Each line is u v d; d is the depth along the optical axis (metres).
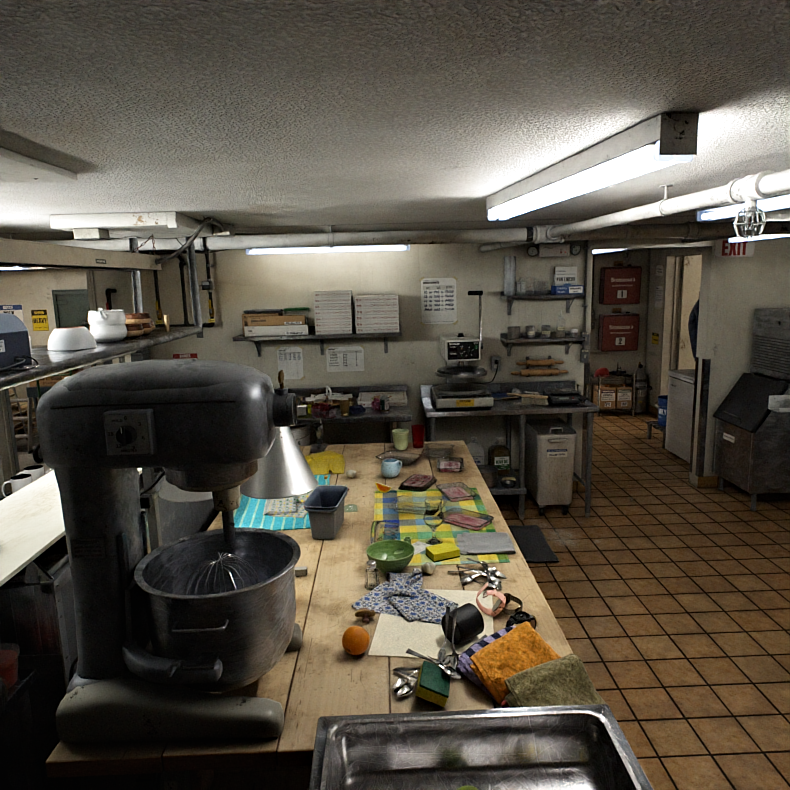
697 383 5.235
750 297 5.016
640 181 2.057
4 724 1.692
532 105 1.106
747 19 0.753
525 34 0.781
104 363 4.751
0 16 0.688
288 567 1.380
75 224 2.526
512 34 0.779
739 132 1.368
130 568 1.397
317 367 5.020
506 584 1.948
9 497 2.228
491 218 2.336
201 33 0.750
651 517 4.686
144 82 0.924
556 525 4.585
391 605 1.830
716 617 3.308
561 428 4.606
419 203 2.488
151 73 0.886
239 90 0.974
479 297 4.729
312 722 1.361
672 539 4.289
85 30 0.732
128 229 2.692
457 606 1.814
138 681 1.355
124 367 1.298
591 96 1.060
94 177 1.704
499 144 1.423
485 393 4.575
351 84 0.960
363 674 1.522
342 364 5.021
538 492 4.689
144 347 2.398
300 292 4.911
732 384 5.141
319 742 1.148
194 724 1.293
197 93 0.984
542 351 5.048
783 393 4.570
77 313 7.966
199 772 1.639
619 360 8.282
